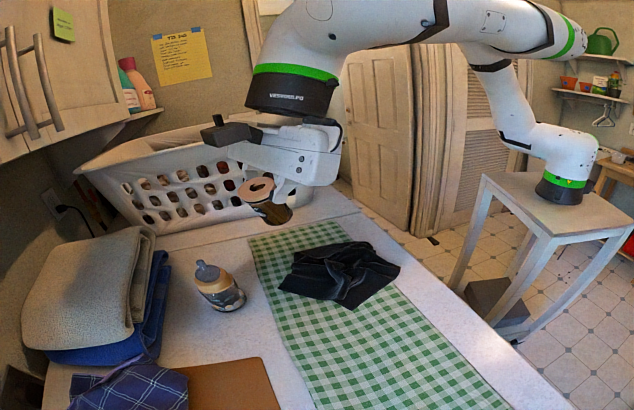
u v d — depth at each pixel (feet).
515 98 1.768
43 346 0.703
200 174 2.351
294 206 2.381
